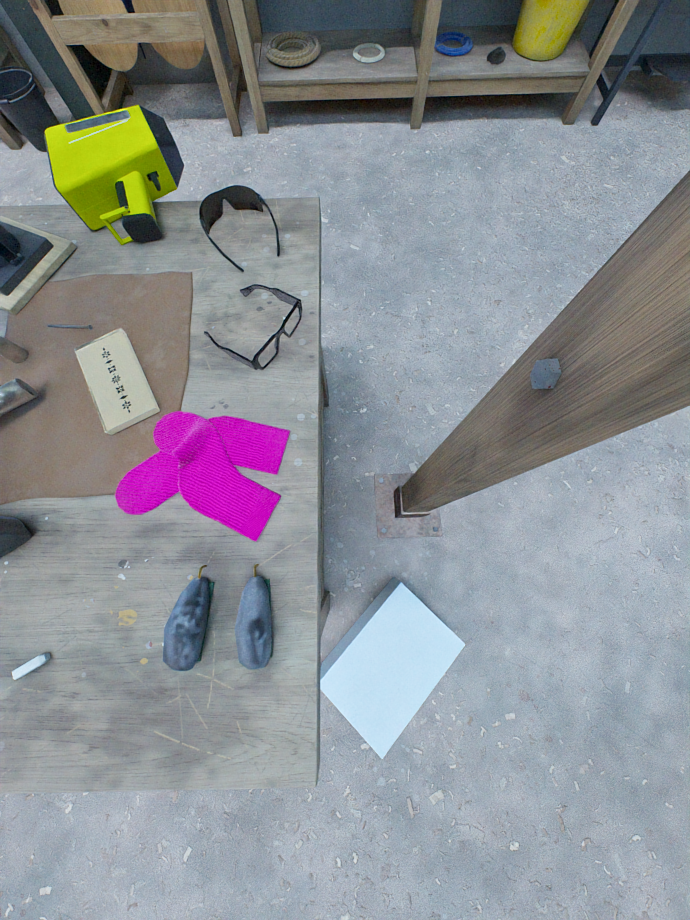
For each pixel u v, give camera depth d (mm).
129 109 565
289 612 408
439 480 635
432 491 690
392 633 954
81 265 587
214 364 520
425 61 1651
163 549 434
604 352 222
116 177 563
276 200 632
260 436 477
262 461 465
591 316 232
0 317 553
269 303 556
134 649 398
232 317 548
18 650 399
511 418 350
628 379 205
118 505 448
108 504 453
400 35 1822
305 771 359
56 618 409
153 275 577
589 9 1762
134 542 437
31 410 497
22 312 554
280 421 488
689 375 198
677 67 1843
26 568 428
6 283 540
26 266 556
